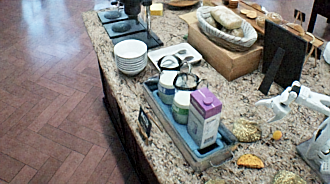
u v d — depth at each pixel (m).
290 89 0.681
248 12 1.333
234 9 1.396
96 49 1.344
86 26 1.595
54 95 2.149
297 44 0.893
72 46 2.989
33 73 2.419
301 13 1.549
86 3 4.288
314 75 1.114
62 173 1.417
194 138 0.756
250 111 0.927
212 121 0.693
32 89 2.184
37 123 1.799
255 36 1.081
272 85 1.070
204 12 1.360
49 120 1.851
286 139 0.776
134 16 1.309
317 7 3.180
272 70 1.001
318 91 1.001
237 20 1.134
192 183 0.639
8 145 1.569
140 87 1.068
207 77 1.141
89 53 2.870
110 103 1.784
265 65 1.127
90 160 1.542
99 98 2.180
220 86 1.080
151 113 0.924
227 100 0.994
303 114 0.882
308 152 0.656
